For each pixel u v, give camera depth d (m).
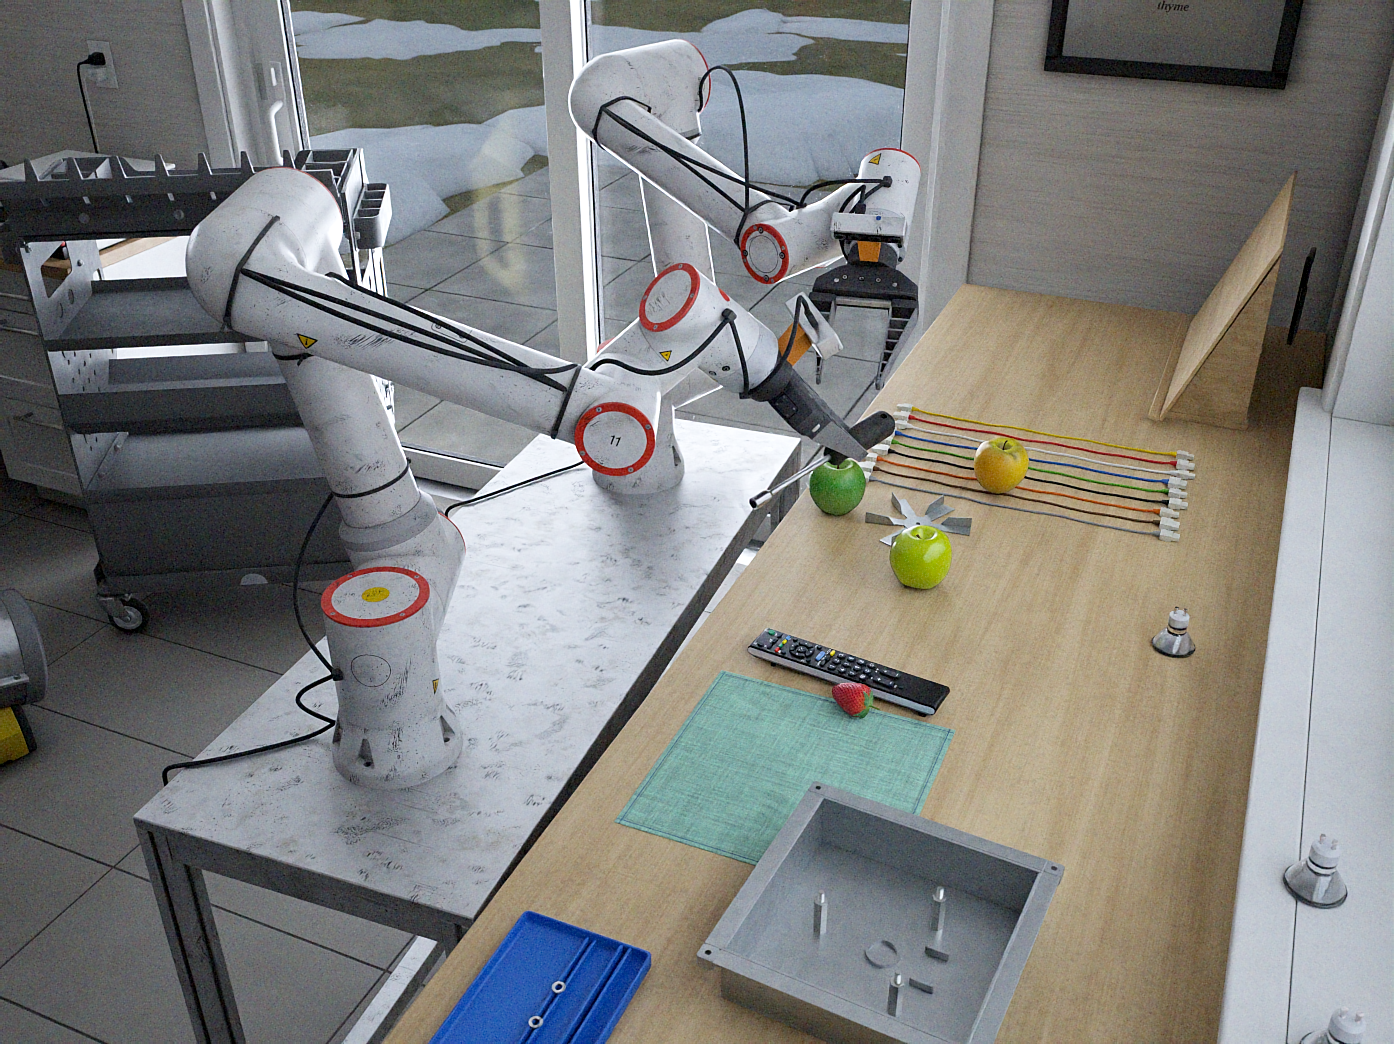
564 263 3.260
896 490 1.957
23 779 2.717
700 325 1.357
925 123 2.798
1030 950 1.133
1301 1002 1.025
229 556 3.079
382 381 3.117
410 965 2.119
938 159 2.692
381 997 2.065
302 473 3.088
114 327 2.904
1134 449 2.061
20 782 2.710
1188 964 1.196
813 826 1.288
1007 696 1.533
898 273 1.662
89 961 2.309
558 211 3.199
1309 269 2.408
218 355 3.195
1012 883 1.232
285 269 1.267
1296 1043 0.993
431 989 1.178
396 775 1.496
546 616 1.800
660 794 1.393
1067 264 2.683
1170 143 2.500
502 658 1.718
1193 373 2.067
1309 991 1.034
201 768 1.537
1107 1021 1.143
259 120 3.422
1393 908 1.107
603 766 1.433
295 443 3.221
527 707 1.630
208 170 2.572
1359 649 1.422
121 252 3.254
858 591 1.725
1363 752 1.278
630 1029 1.140
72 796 2.672
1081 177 2.594
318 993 2.246
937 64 2.733
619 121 1.775
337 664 1.458
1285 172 2.443
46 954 2.323
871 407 2.202
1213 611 1.680
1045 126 2.577
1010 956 1.128
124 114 3.510
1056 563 1.781
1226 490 1.950
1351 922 1.094
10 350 3.391
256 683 2.991
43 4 3.450
